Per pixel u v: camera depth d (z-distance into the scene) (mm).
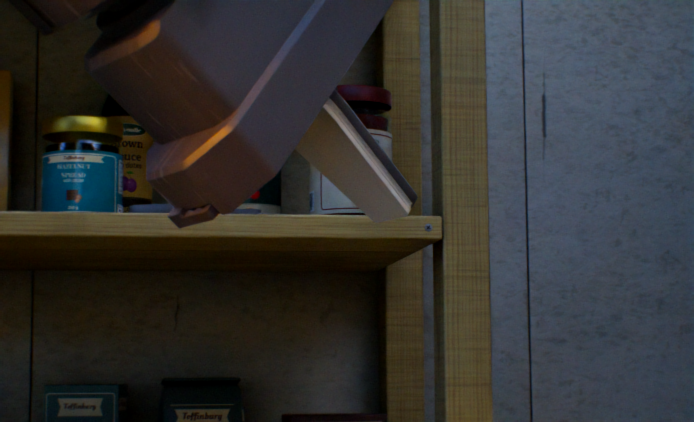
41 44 1440
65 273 1416
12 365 1397
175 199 477
